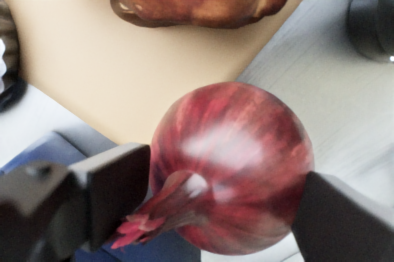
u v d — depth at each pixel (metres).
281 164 0.057
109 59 0.117
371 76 0.090
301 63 0.096
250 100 0.065
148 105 0.126
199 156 0.067
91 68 0.121
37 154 0.121
